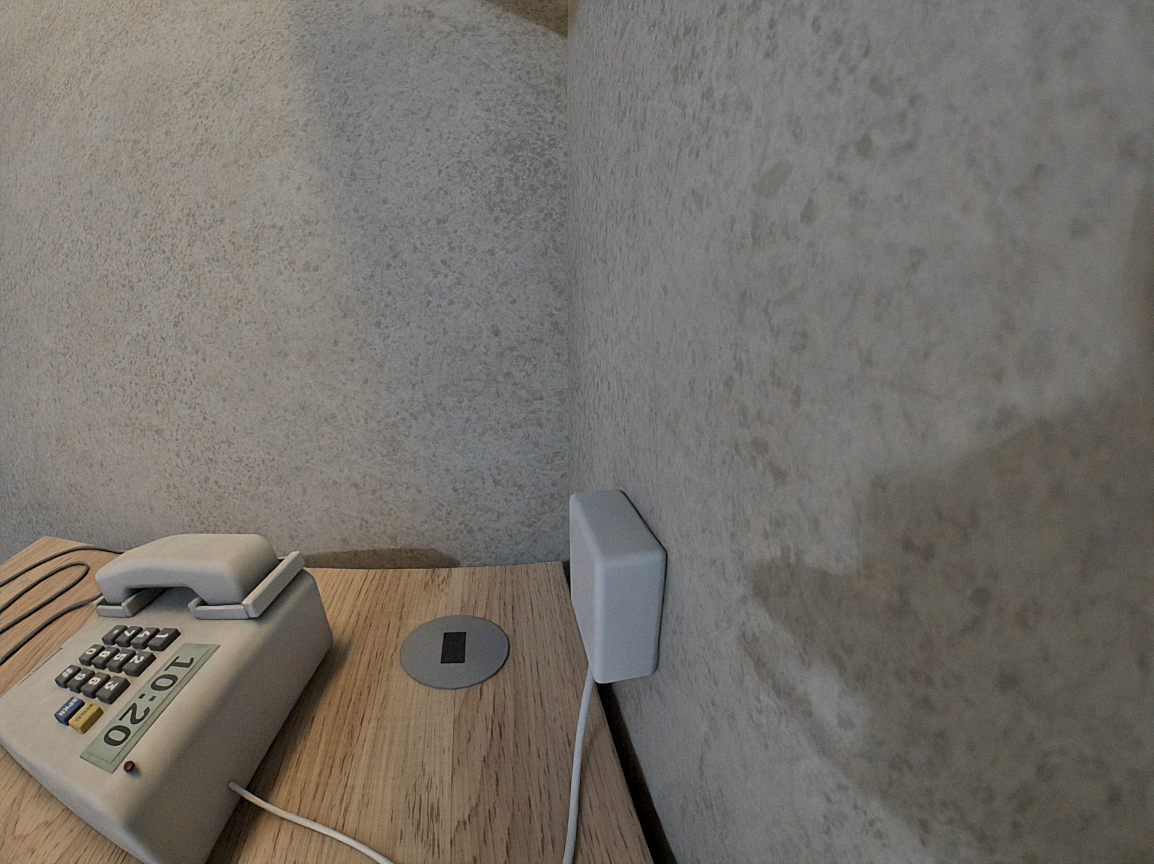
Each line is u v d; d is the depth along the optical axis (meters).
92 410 0.298
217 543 0.210
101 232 0.272
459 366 0.370
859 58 0.054
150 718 0.101
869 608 0.061
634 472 0.201
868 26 0.050
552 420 0.393
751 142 0.092
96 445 0.304
